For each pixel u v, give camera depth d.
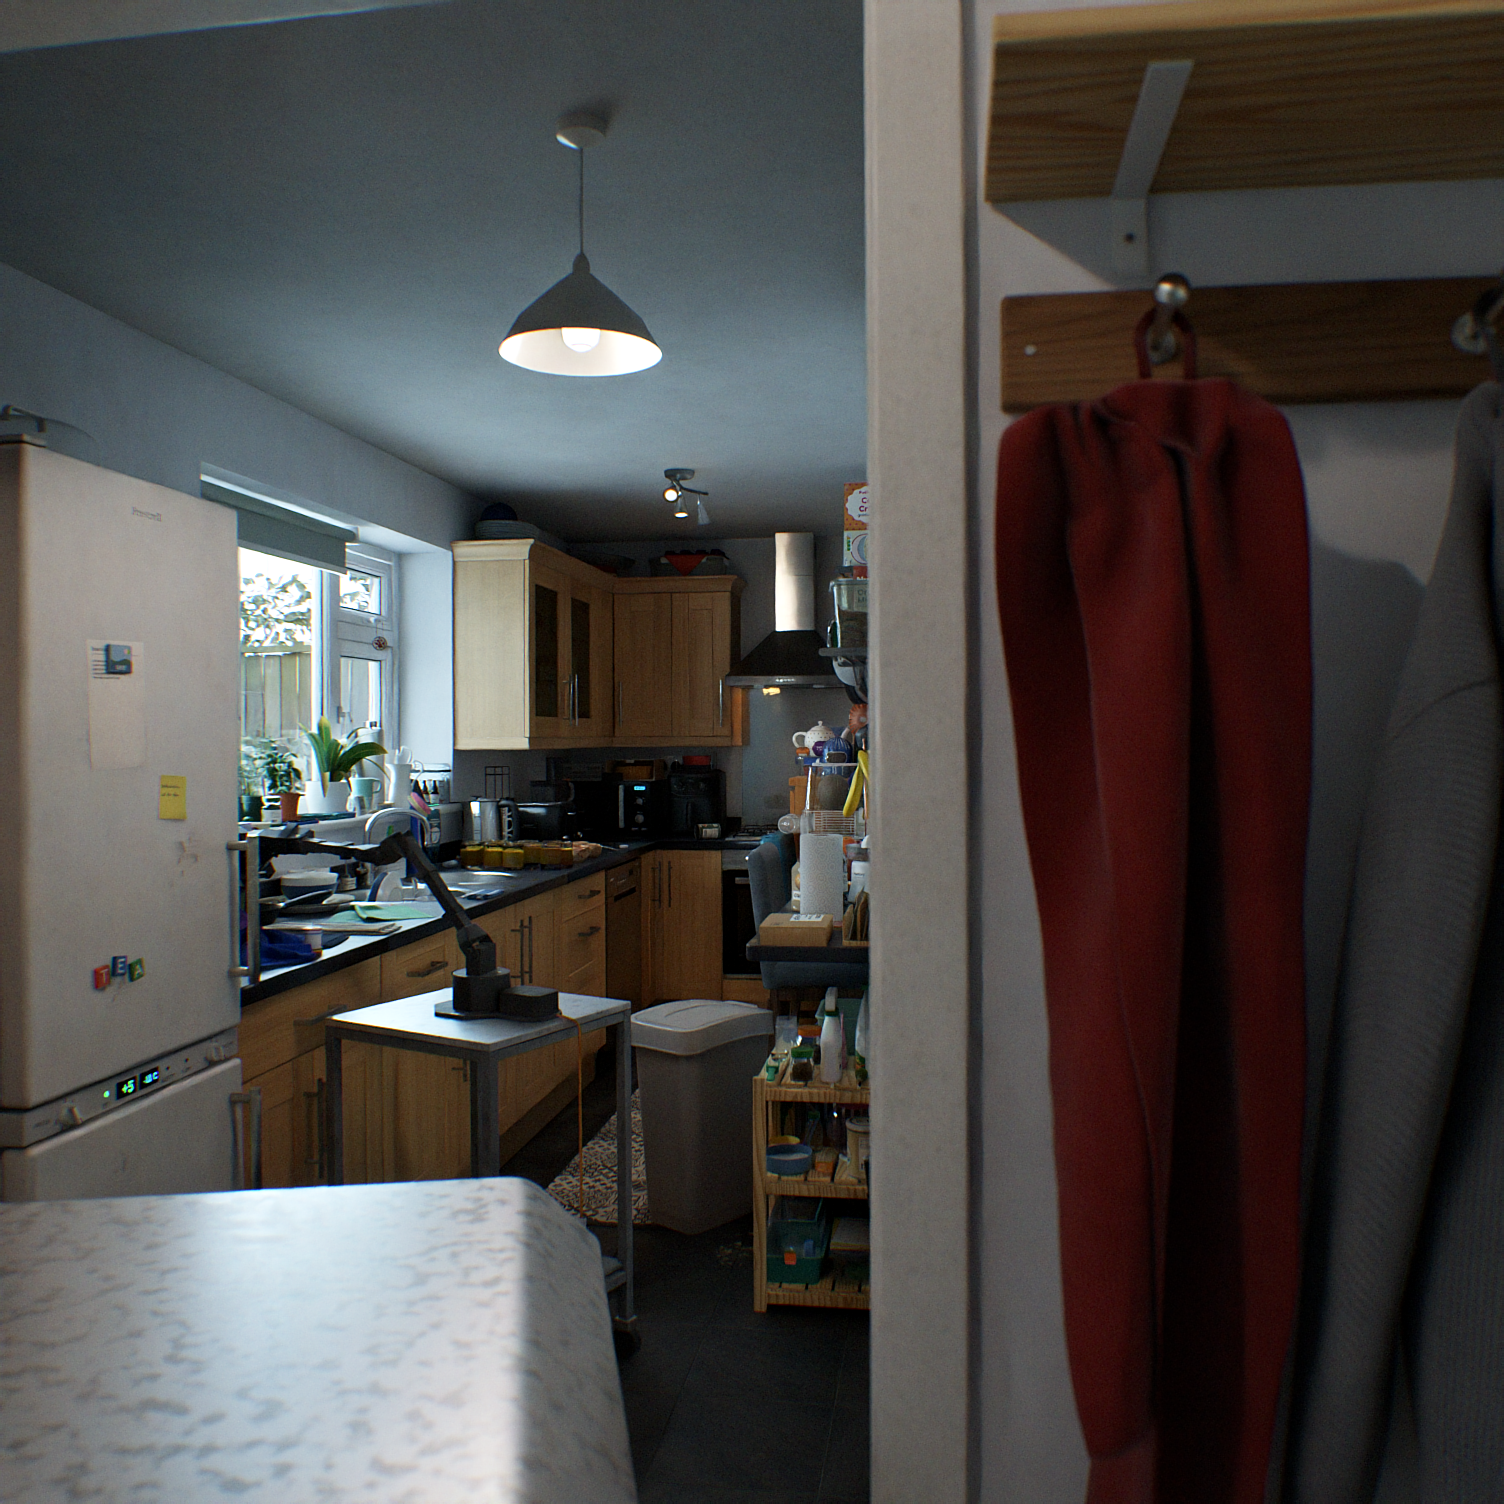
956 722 0.906
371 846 2.868
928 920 0.909
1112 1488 0.849
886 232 0.913
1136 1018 0.776
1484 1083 0.748
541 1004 2.701
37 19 1.093
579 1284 1.103
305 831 2.920
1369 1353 0.771
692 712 6.431
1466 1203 0.750
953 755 0.906
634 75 1.984
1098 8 0.691
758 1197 3.129
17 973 1.897
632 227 2.590
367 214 2.508
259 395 3.769
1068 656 0.839
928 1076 0.909
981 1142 0.918
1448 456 0.871
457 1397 0.830
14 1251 1.058
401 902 3.852
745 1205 3.765
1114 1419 0.776
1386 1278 0.761
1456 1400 0.752
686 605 6.435
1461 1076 0.755
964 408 0.906
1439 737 0.758
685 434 4.388
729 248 2.706
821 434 4.398
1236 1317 0.831
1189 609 0.808
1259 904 0.790
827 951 3.081
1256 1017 0.796
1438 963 0.737
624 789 6.377
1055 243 0.909
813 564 6.512
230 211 2.481
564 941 4.724
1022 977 0.913
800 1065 3.160
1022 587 0.818
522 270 2.825
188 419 3.413
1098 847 0.819
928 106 0.908
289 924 3.336
